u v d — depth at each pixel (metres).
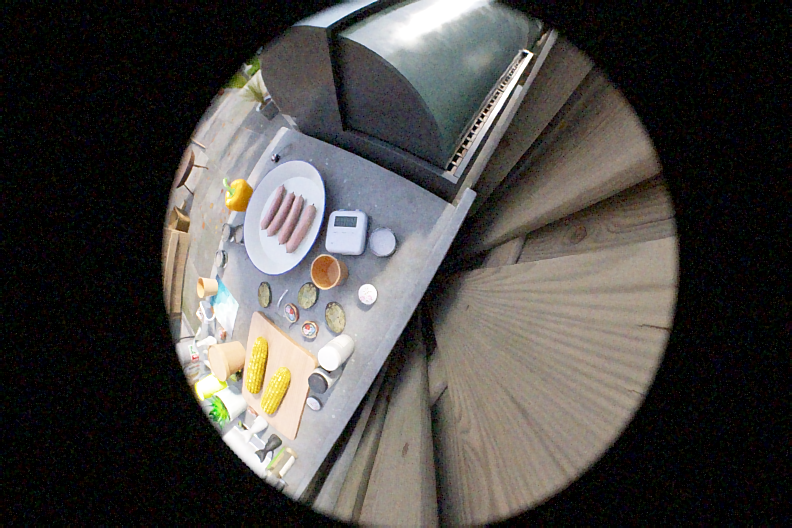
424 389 0.238
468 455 0.074
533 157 0.299
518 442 0.055
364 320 0.387
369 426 0.372
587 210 0.131
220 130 1.457
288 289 0.391
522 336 0.106
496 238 0.292
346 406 0.278
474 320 0.202
